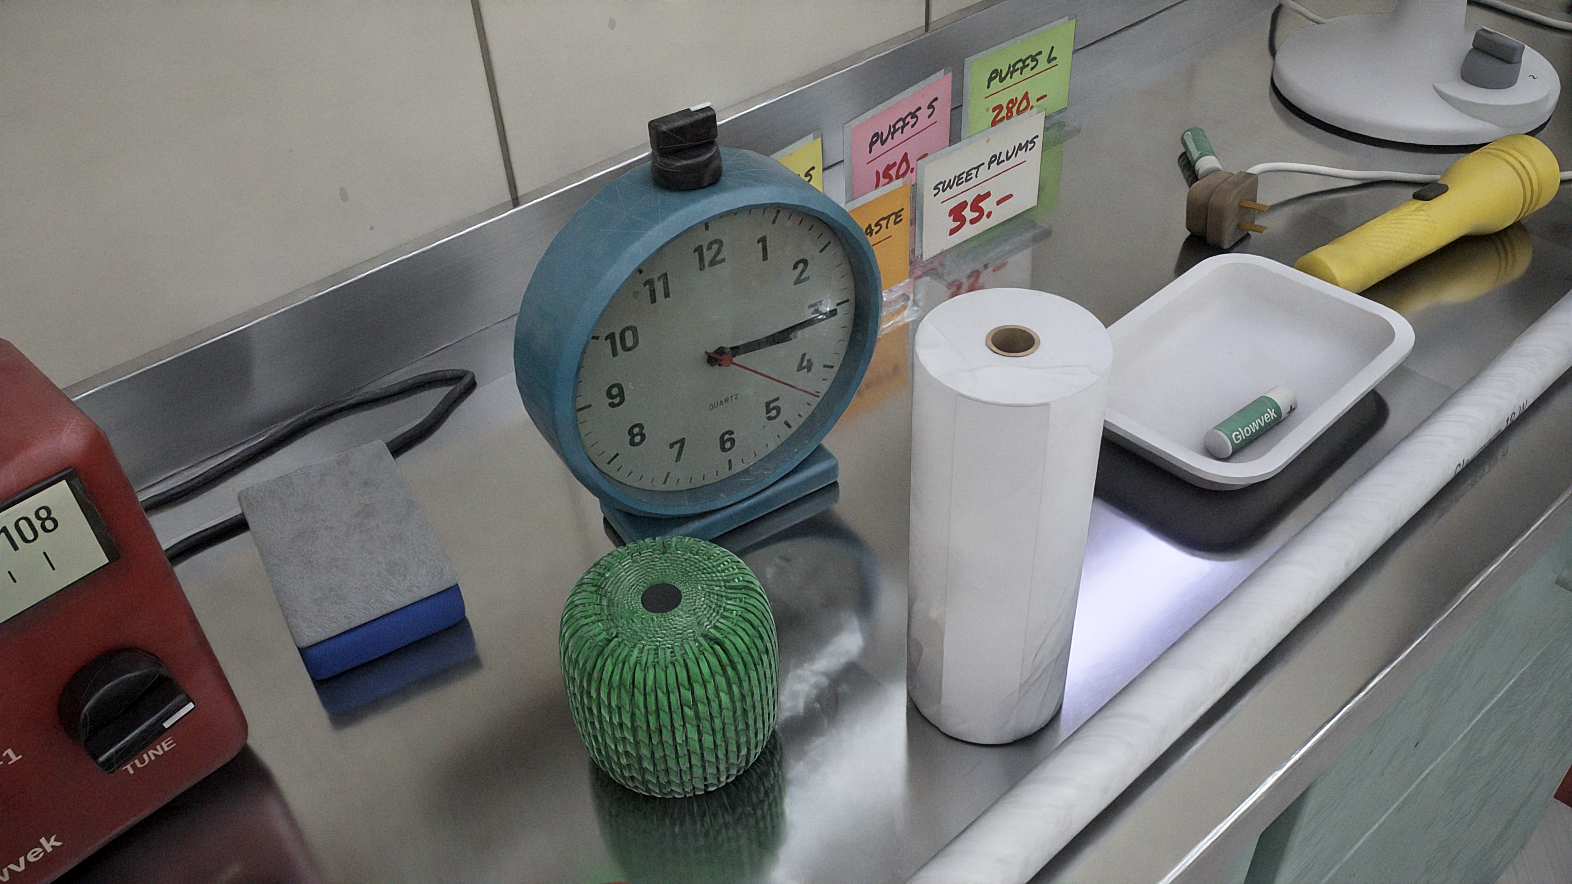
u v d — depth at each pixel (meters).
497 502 0.594
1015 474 0.394
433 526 0.584
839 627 0.527
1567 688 0.933
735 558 0.460
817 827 0.458
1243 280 0.669
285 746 0.496
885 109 0.724
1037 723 0.480
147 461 0.606
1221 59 0.899
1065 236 0.739
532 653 0.525
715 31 0.725
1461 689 0.665
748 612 0.440
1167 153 0.805
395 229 0.654
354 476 0.566
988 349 0.397
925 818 0.459
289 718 0.506
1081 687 0.499
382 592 0.513
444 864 0.454
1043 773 0.442
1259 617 0.489
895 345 0.669
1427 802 0.766
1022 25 0.868
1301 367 0.633
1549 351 0.601
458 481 0.606
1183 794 0.461
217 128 0.572
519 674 0.517
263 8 0.561
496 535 0.577
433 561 0.524
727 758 0.453
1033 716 0.475
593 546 0.569
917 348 0.400
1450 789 0.800
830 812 0.462
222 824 0.471
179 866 0.459
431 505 0.594
